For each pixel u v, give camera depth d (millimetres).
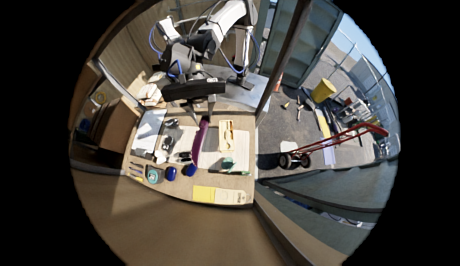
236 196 316
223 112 453
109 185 132
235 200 310
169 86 123
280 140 1347
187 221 179
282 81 1785
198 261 63
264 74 1758
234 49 1297
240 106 505
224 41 1148
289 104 1644
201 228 164
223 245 115
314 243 71
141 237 59
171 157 357
